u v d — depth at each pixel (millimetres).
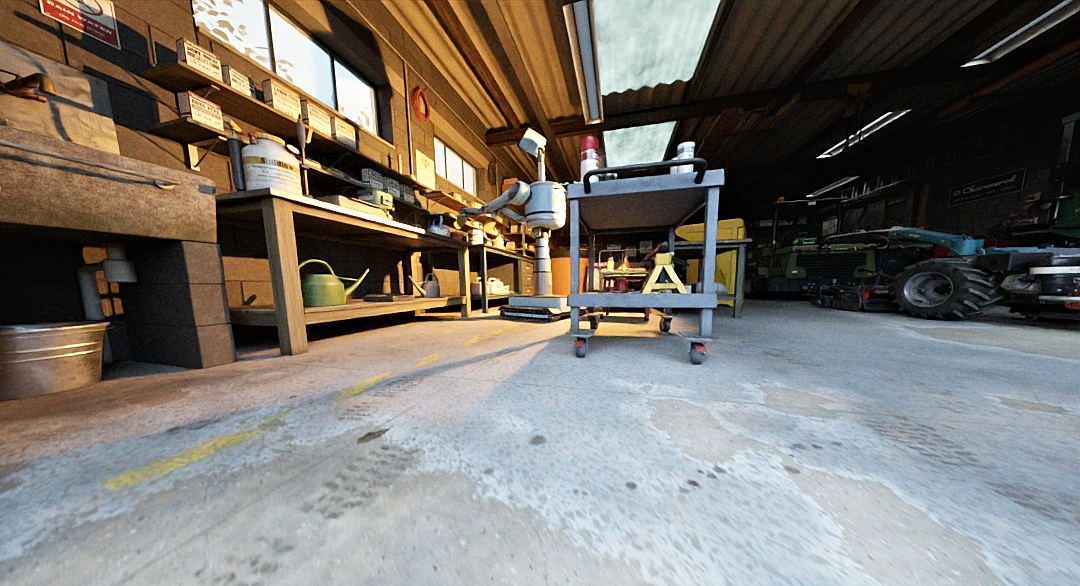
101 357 846
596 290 1725
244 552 298
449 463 443
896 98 3578
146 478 415
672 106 3498
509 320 2203
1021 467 421
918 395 689
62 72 989
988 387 736
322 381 831
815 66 2880
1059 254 1656
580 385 778
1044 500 358
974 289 1757
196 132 1193
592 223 1498
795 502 358
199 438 524
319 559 289
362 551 298
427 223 2914
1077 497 362
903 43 2753
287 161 1149
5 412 642
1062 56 2310
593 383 793
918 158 4481
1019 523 324
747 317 2249
